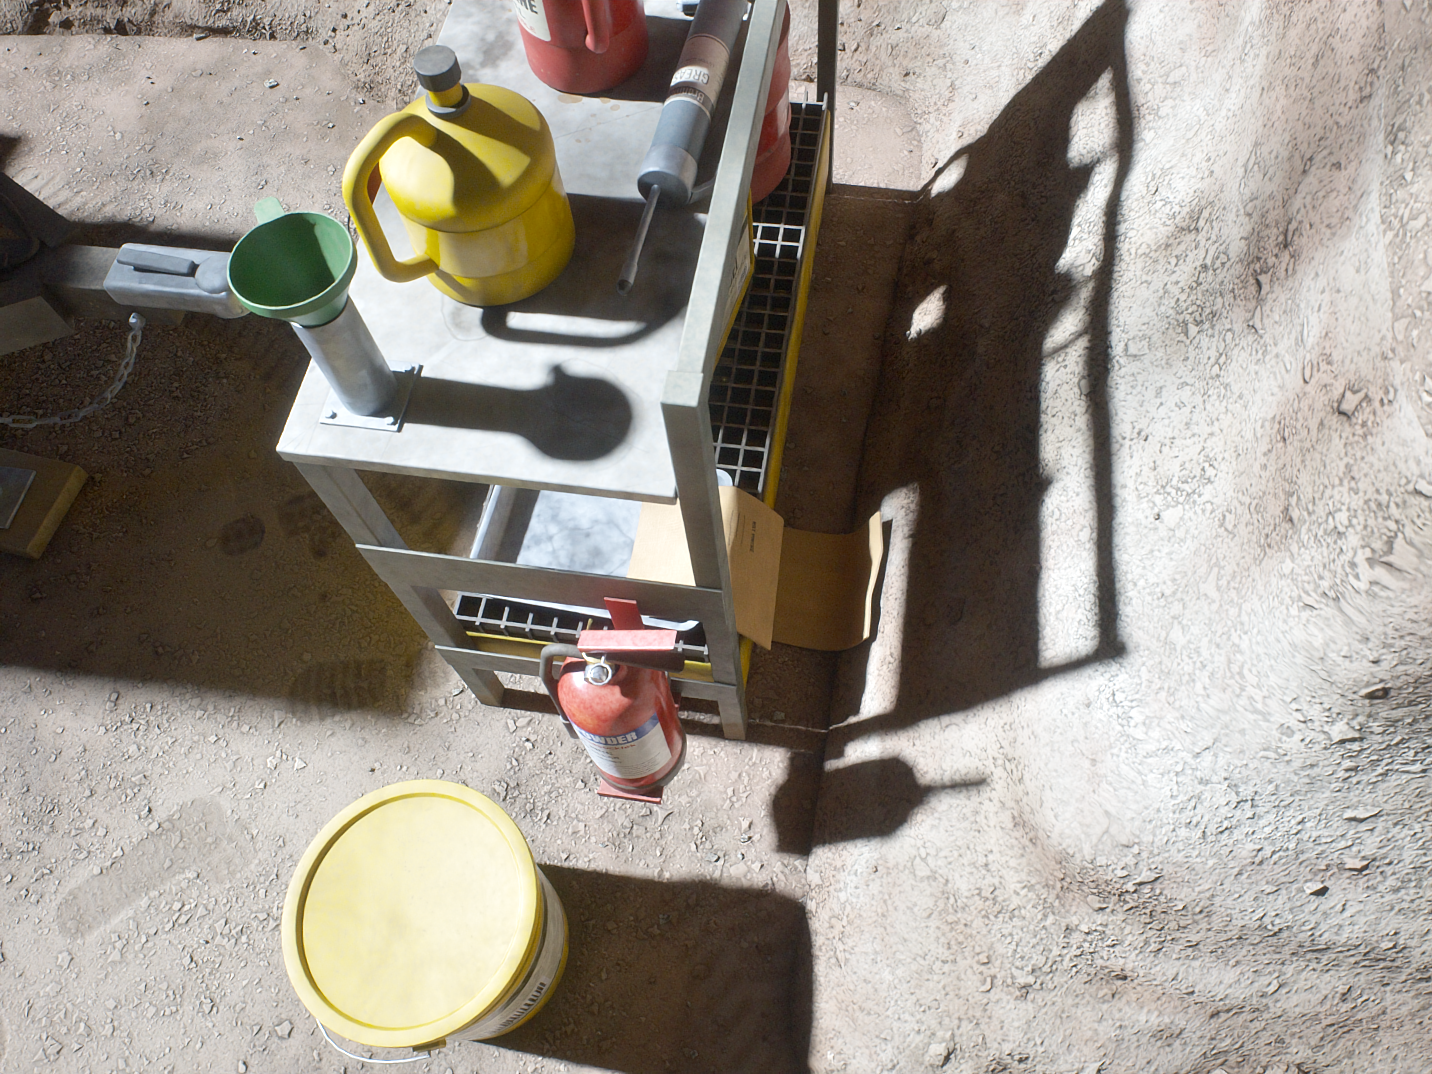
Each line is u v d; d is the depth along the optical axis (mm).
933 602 1676
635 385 1166
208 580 2012
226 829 1806
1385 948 1255
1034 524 1521
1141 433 1386
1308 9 1277
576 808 1795
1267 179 1237
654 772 1514
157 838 1805
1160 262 1457
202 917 1746
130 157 2500
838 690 1832
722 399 2019
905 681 1667
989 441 1706
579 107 1353
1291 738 1113
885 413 2033
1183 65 1638
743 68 1156
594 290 1225
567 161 1313
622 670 1312
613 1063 1626
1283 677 1088
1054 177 1860
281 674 1924
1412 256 901
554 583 1350
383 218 1286
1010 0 2270
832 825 1702
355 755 1853
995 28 2287
